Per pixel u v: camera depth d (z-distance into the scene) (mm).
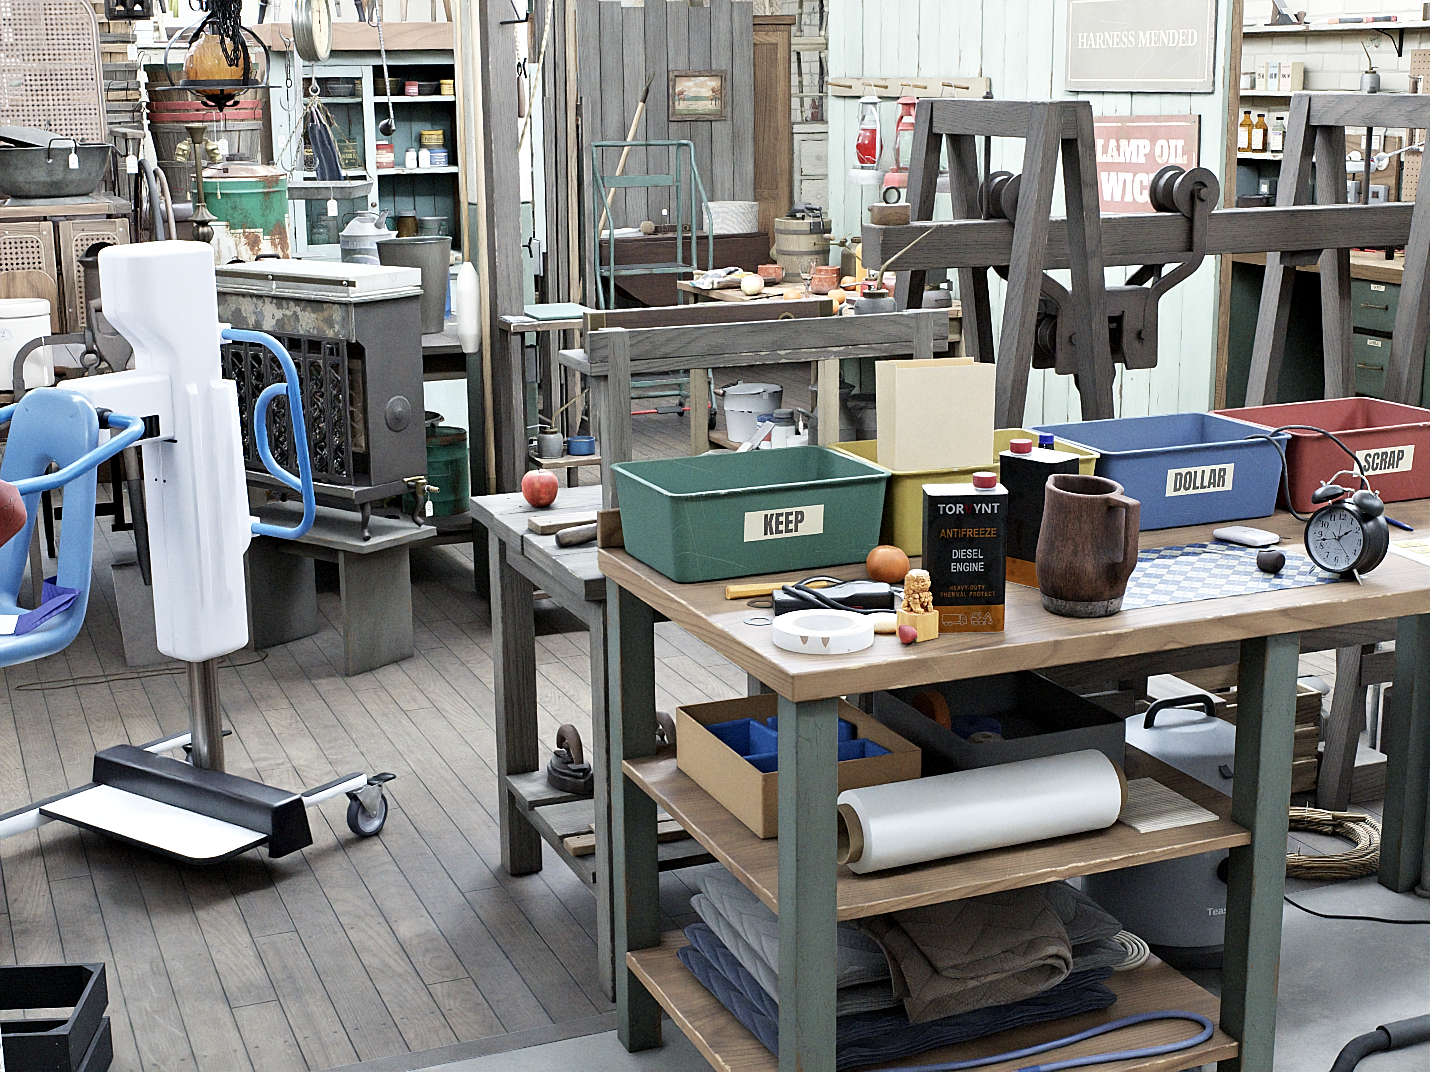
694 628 2783
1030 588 2872
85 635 5797
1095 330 3780
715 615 2748
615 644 3147
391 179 8615
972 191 4122
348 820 4206
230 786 4089
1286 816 2855
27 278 5775
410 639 5537
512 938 3738
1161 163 5765
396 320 5214
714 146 10896
